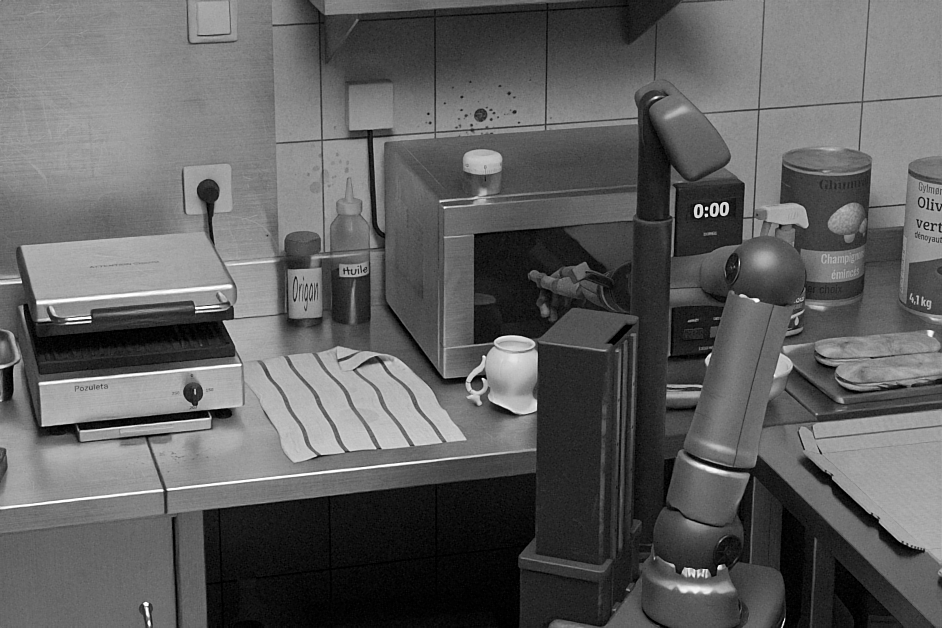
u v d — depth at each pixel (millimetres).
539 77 3786
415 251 3550
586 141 3709
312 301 3704
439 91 3746
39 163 3604
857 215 3786
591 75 3810
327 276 3781
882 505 3029
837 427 3247
